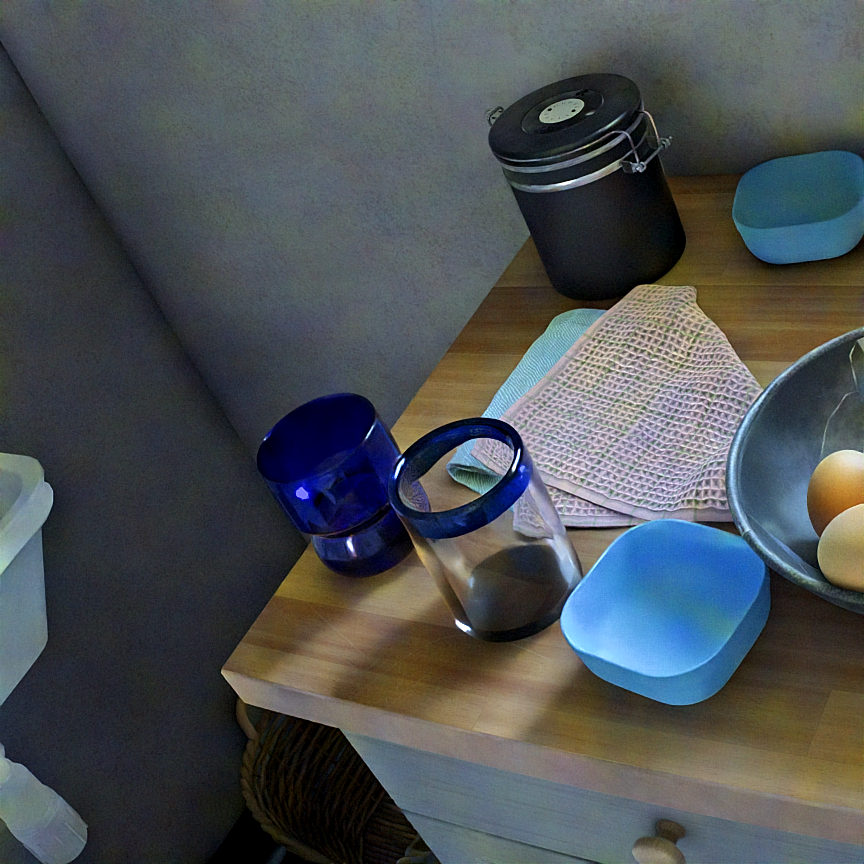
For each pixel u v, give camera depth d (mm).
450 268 1286
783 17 904
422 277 1317
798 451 703
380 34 1108
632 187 906
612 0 968
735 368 809
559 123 905
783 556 635
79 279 1492
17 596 1165
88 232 1498
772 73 945
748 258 929
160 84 1294
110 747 1562
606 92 916
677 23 955
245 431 1711
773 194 947
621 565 700
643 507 766
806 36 906
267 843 1786
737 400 791
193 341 1616
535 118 927
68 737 1506
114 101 1349
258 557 1771
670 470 782
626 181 902
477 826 870
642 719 651
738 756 610
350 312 1417
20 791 1271
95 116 1384
